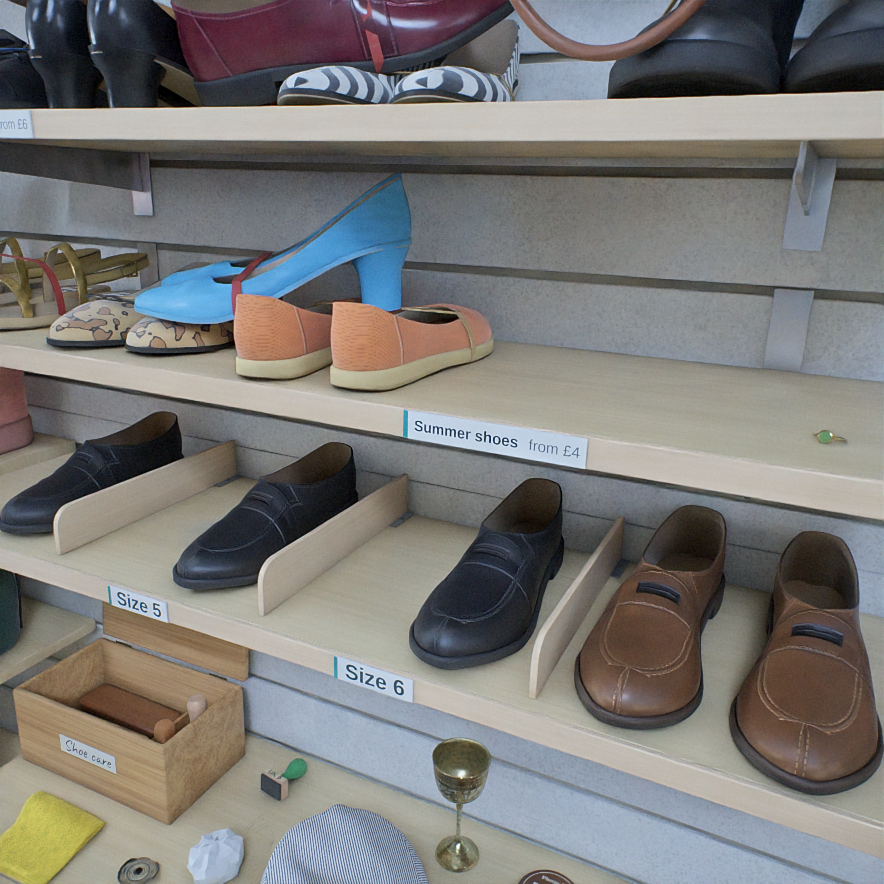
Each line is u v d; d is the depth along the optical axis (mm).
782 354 721
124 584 760
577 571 811
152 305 701
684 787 544
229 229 957
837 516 751
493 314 836
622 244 760
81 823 987
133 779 1015
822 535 720
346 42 608
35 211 1092
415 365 635
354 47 609
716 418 560
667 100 438
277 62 622
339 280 908
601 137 458
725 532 738
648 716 562
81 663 1172
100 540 850
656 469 494
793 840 843
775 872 862
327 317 668
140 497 899
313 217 902
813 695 548
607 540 765
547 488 834
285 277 685
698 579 660
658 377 683
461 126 492
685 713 577
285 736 1148
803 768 505
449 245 838
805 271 698
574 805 956
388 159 843
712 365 738
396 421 569
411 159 832
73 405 1162
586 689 591
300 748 1141
